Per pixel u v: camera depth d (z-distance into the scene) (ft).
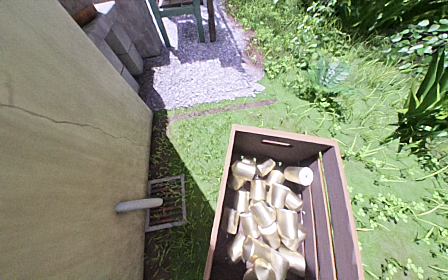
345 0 3.322
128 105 1.827
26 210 0.667
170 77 3.129
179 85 3.031
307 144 1.214
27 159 0.709
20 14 0.715
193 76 3.111
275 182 1.545
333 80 2.538
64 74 0.995
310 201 1.333
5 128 0.629
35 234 0.684
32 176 0.720
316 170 1.324
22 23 0.728
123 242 1.313
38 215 0.715
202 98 2.829
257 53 3.554
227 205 1.642
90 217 1.032
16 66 0.696
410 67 2.746
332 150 1.148
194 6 3.033
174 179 1.999
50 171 0.818
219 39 4.012
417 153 2.102
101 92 1.369
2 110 0.623
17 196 0.640
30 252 0.645
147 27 2.909
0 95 0.619
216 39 3.966
